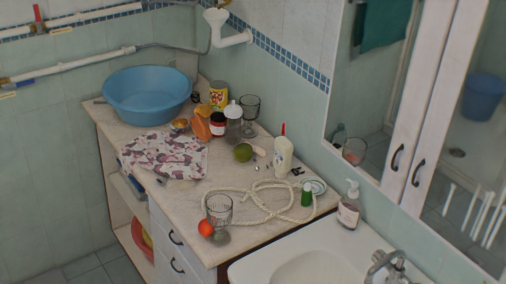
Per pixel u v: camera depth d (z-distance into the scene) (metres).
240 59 2.128
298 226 1.757
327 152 1.838
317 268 1.711
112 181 2.471
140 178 1.871
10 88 2.039
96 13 2.031
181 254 1.825
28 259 2.521
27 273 2.562
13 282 2.543
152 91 2.299
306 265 1.696
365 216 1.772
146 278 2.473
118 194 2.598
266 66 1.988
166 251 1.956
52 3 1.962
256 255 1.648
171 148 1.993
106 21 2.118
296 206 1.780
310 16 1.689
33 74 2.014
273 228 1.698
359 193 1.761
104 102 2.216
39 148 2.245
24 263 2.520
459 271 1.495
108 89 2.135
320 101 1.782
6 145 2.153
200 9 2.275
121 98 2.230
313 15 1.675
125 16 2.153
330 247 1.684
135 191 2.366
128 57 2.259
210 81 2.406
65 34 2.051
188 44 2.398
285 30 1.821
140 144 2.007
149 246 2.471
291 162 1.961
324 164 1.874
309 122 1.871
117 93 2.206
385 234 1.715
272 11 1.849
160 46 2.320
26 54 2.006
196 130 2.035
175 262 1.906
